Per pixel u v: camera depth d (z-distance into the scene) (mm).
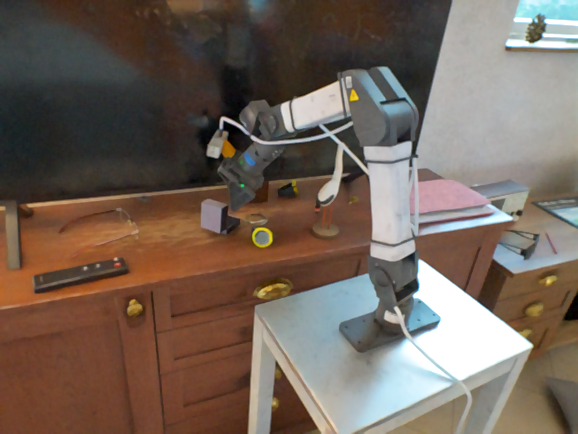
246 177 931
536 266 1401
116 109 900
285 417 1319
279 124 834
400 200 692
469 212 1232
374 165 691
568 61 1828
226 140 940
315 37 995
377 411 632
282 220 1126
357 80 649
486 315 846
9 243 876
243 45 940
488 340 784
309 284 1081
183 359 1022
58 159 903
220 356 1067
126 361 956
